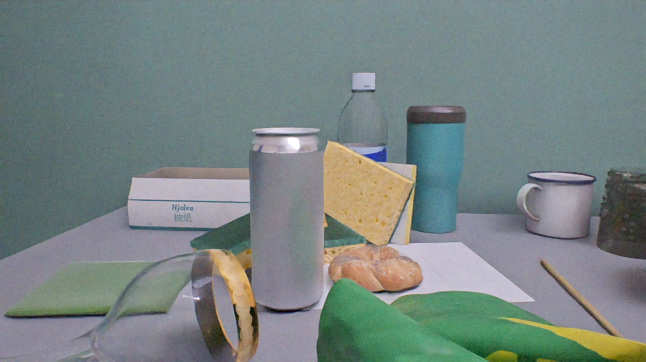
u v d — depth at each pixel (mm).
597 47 752
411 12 773
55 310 421
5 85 869
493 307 370
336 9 785
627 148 772
